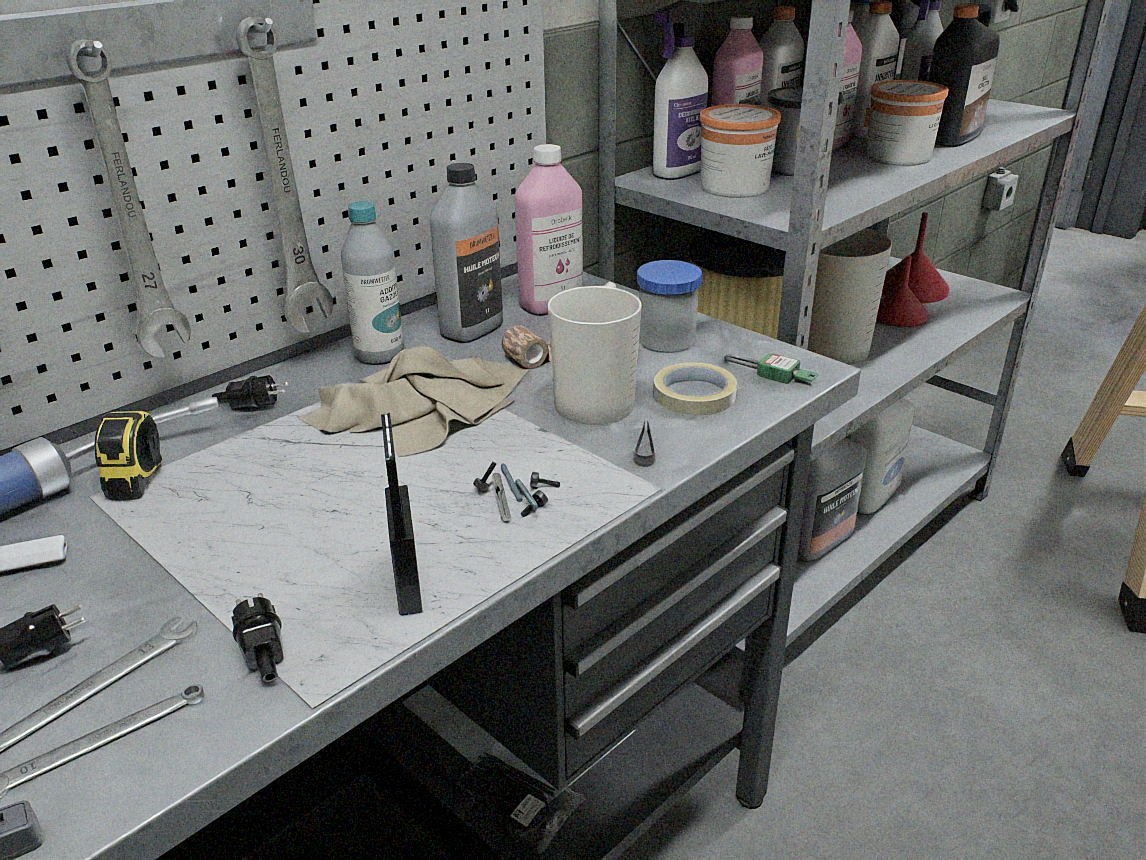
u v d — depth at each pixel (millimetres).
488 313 1392
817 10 1295
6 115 1020
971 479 2391
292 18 1176
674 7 1564
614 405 1176
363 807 1544
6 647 833
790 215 1441
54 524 1030
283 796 1487
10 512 1050
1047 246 2171
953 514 2457
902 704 1925
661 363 1321
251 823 1459
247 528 1014
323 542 992
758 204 1570
